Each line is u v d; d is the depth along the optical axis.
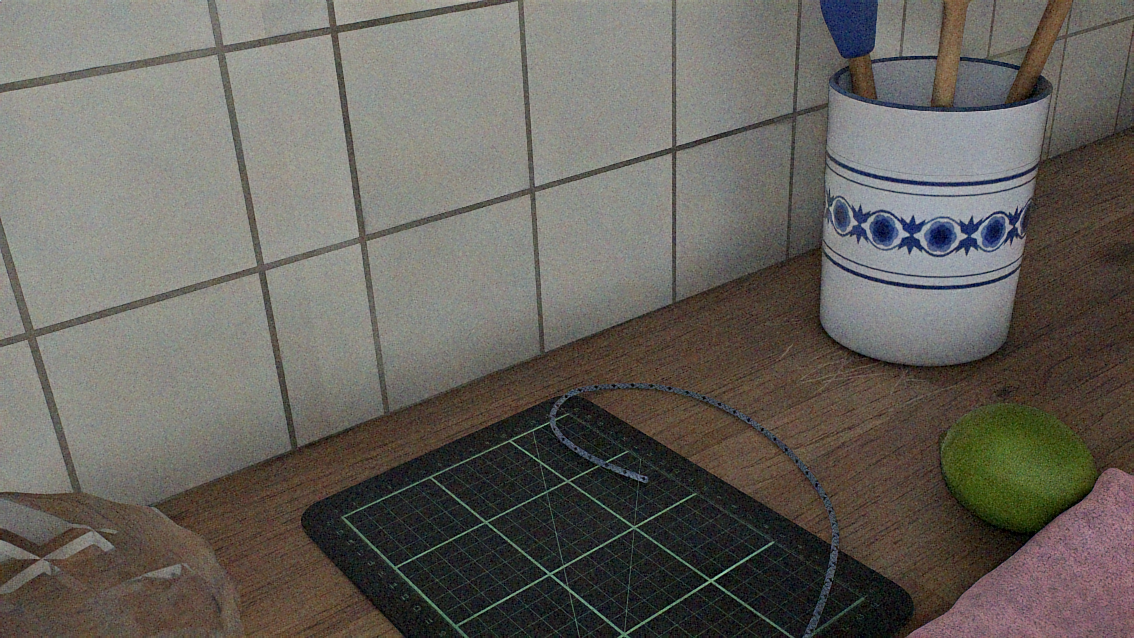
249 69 0.498
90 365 0.501
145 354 0.515
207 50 0.484
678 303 0.724
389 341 0.596
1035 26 0.864
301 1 0.502
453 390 0.634
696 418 0.594
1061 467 0.460
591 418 0.593
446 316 0.613
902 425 0.578
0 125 0.445
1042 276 0.735
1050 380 0.612
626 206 0.667
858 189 0.603
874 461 0.549
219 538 0.517
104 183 0.477
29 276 0.471
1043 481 0.460
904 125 0.569
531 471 0.550
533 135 0.607
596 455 0.560
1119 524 0.448
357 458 0.574
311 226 0.544
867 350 0.639
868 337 0.635
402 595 0.470
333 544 0.504
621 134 0.645
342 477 0.559
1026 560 0.443
